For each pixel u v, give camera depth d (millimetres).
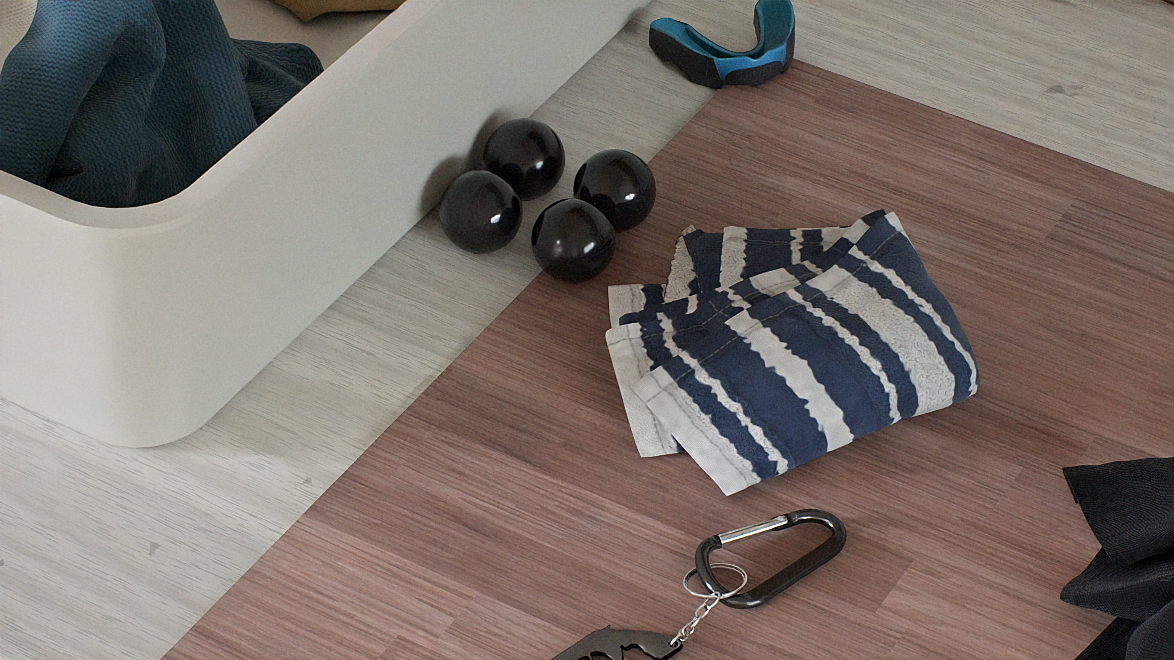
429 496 1153
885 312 1189
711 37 1394
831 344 1176
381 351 1219
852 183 1310
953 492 1162
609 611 1109
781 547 1137
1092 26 1409
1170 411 1202
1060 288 1259
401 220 1259
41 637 1093
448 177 1284
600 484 1160
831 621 1108
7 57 1209
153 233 1070
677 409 1173
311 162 1158
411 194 1257
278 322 1195
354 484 1157
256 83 1294
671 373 1180
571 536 1138
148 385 1139
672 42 1364
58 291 1114
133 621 1100
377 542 1133
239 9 1394
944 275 1263
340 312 1236
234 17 1389
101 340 1122
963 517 1152
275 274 1173
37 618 1100
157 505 1147
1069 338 1234
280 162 1134
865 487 1163
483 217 1246
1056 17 1414
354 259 1234
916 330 1185
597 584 1119
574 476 1163
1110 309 1249
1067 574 1130
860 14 1412
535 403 1195
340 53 1369
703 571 1116
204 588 1114
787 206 1296
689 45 1358
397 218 1255
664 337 1197
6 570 1118
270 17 1390
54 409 1169
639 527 1143
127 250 1084
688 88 1363
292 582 1115
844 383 1169
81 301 1110
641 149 1327
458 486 1157
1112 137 1343
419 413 1189
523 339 1224
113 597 1109
